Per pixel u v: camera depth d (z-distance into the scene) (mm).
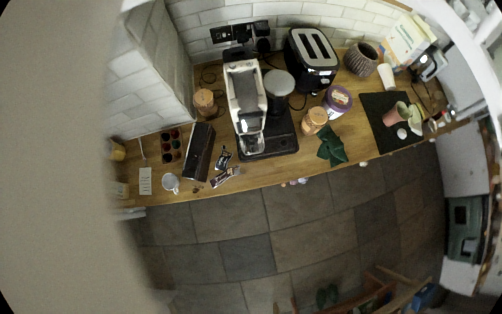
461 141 1053
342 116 674
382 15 501
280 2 485
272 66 716
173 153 612
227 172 616
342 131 660
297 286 1303
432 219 1362
